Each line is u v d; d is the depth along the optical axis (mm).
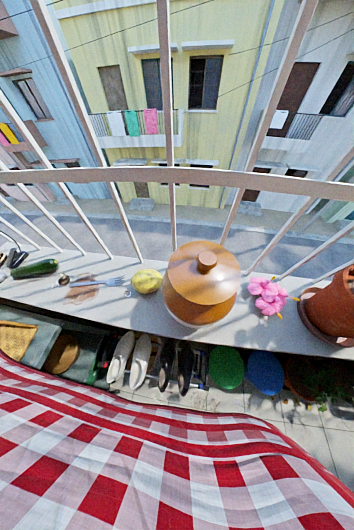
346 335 259
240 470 120
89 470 97
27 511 67
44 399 174
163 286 265
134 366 606
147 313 364
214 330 335
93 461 106
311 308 323
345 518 78
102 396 225
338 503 87
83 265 463
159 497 90
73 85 133
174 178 205
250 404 880
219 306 220
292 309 357
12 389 179
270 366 789
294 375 822
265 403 878
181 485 103
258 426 185
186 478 110
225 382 758
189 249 238
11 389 179
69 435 127
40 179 234
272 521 82
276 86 113
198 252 229
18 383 202
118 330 1208
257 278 382
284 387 917
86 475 93
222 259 221
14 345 427
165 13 91
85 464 102
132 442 138
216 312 222
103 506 77
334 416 811
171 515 81
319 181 169
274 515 85
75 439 124
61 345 719
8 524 60
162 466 117
